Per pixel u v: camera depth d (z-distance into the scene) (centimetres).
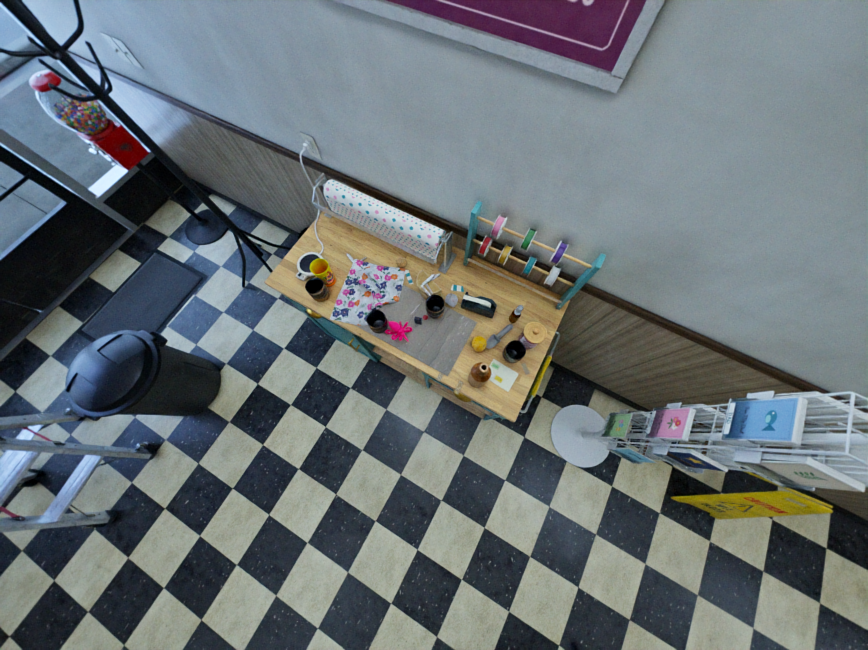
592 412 204.3
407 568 178.0
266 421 206.9
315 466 197.1
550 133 79.4
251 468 197.3
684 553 178.3
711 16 50.2
